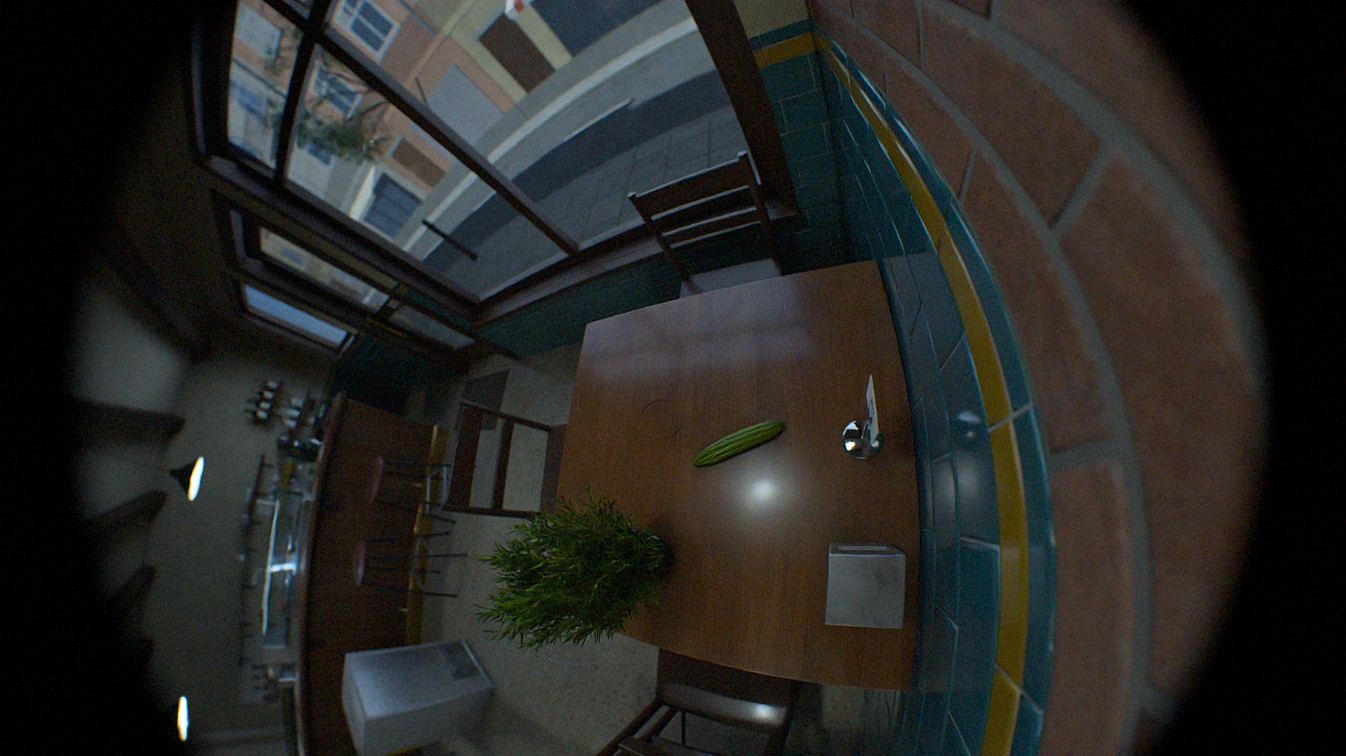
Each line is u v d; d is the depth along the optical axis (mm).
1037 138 89
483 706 1486
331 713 1229
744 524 548
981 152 145
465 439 994
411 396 3719
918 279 354
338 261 1258
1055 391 122
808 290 633
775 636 453
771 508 535
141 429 868
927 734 225
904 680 331
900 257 417
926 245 300
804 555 481
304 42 376
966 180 179
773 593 482
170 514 1213
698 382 694
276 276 1394
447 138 822
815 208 972
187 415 1502
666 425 698
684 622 533
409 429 2390
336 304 1818
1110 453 80
